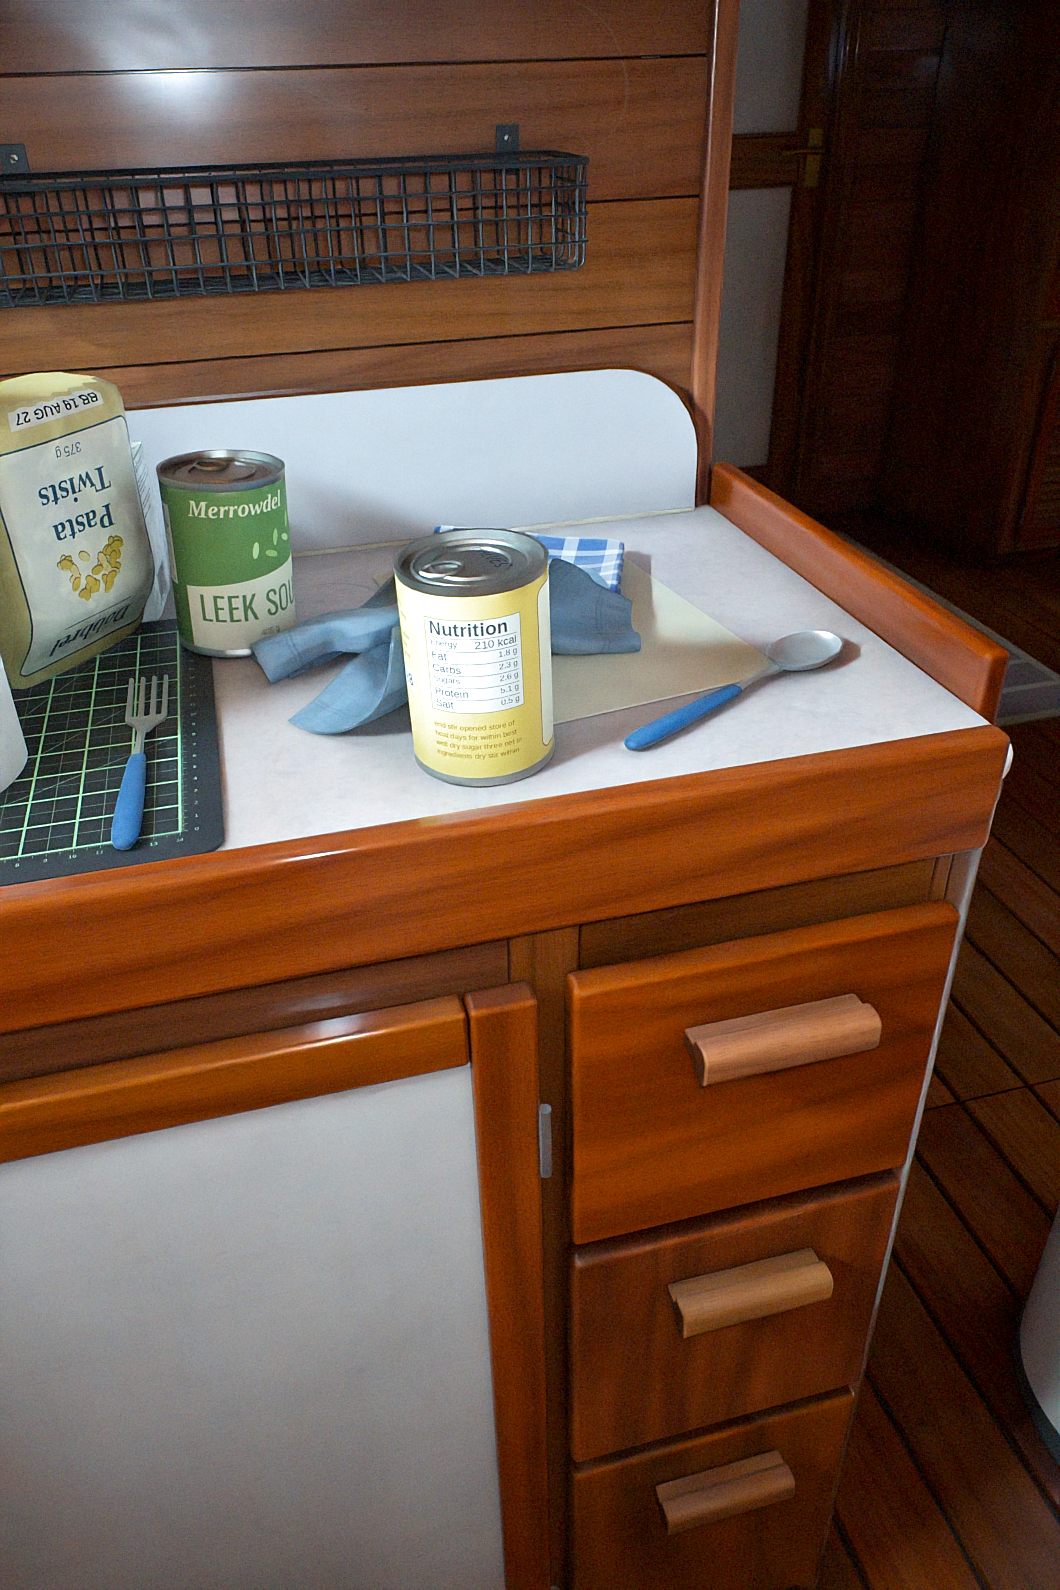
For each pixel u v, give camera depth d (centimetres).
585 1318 73.8
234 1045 56.4
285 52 75.8
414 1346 71.5
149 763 63.8
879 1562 113.5
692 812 54.7
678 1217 70.9
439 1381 74.1
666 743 64.9
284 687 72.0
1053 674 272.3
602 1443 82.1
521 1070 60.9
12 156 74.7
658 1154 67.3
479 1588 89.3
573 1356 76.2
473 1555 86.5
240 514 70.6
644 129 83.7
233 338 83.8
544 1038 63.0
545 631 59.2
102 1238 60.0
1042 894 202.3
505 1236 67.5
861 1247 77.8
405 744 65.5
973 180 305.4
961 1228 145.3
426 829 51.8
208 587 72.7
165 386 84.2
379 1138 61.5
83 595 69.4
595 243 86.8
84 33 72.6
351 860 51.1
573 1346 75.6
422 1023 57.6
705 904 61.0
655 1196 69.3
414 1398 74.3
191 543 71.4
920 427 345.3
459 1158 63.9
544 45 79.4
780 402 352.1
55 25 72.1
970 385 319.7
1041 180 281.5
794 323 340.6
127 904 49.3
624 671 72.3
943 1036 173.6
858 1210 75.5
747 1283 73.3
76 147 75.6
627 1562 92.3
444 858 52.3
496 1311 71.0
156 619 81.1
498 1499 83.3
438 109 79.7
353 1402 72.9
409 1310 69.6
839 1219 75.5
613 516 96.6
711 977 61.0
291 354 85.4
